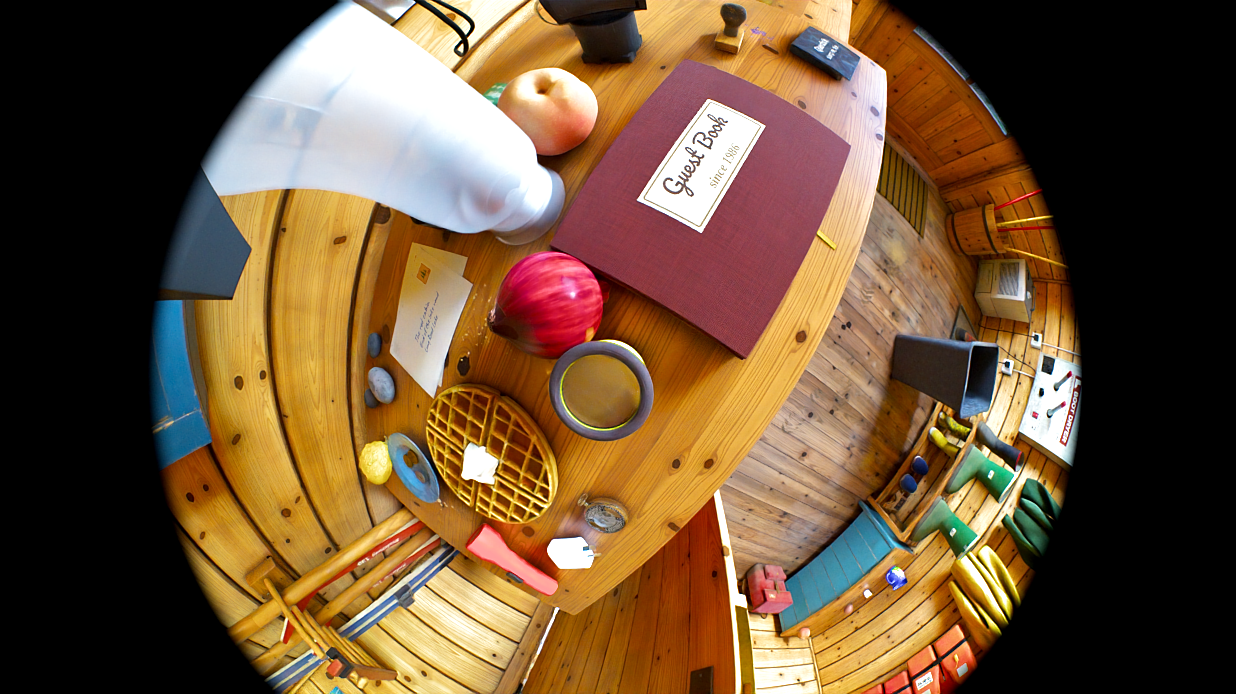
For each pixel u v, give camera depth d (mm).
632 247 166
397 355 267
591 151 174
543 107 112
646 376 155
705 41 108
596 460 242
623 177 154
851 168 125
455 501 311
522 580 276
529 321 143
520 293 140
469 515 312
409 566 641
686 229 156
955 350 405
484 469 238
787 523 1132
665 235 160
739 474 1118
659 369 210
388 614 422
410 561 511
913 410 829
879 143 100
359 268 236
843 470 1000
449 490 307
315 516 231
